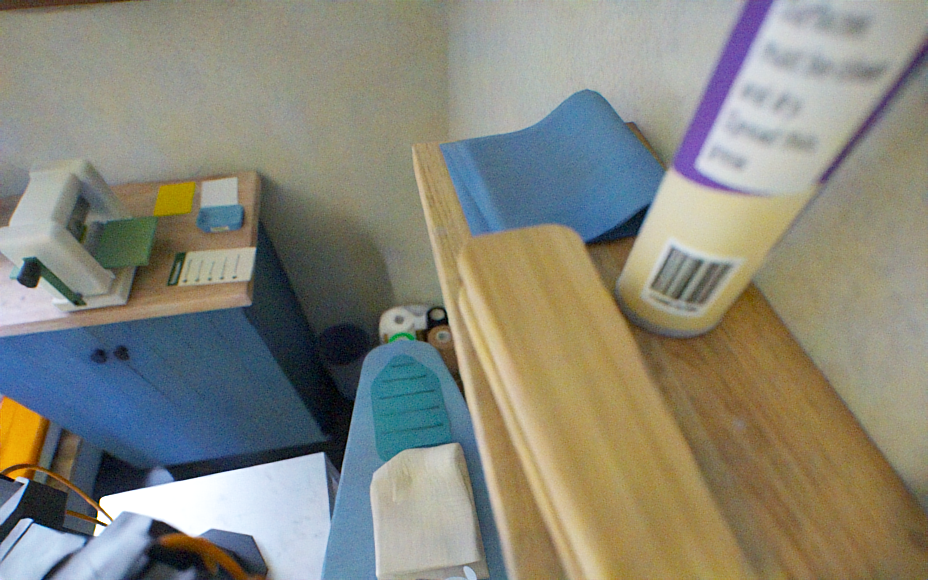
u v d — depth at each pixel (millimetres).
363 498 628
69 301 811
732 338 216
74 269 776
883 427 184
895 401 177
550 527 163
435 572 574
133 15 837
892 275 171
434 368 744
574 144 278
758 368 207
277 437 1510
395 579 569
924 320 163
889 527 168
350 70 973
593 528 132
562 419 151
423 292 1615
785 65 121
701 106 150
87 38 855
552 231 202
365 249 1403
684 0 255
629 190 244
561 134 288
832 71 117
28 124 961
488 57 668
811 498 174
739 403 197
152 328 973
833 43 113
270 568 719
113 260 843
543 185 273
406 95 1036
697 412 195
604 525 132
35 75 890
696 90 257
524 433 178
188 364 1099
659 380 204
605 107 283
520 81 547
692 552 128
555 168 279
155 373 1108
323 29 903
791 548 165
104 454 1675
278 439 1524
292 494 783
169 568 178
